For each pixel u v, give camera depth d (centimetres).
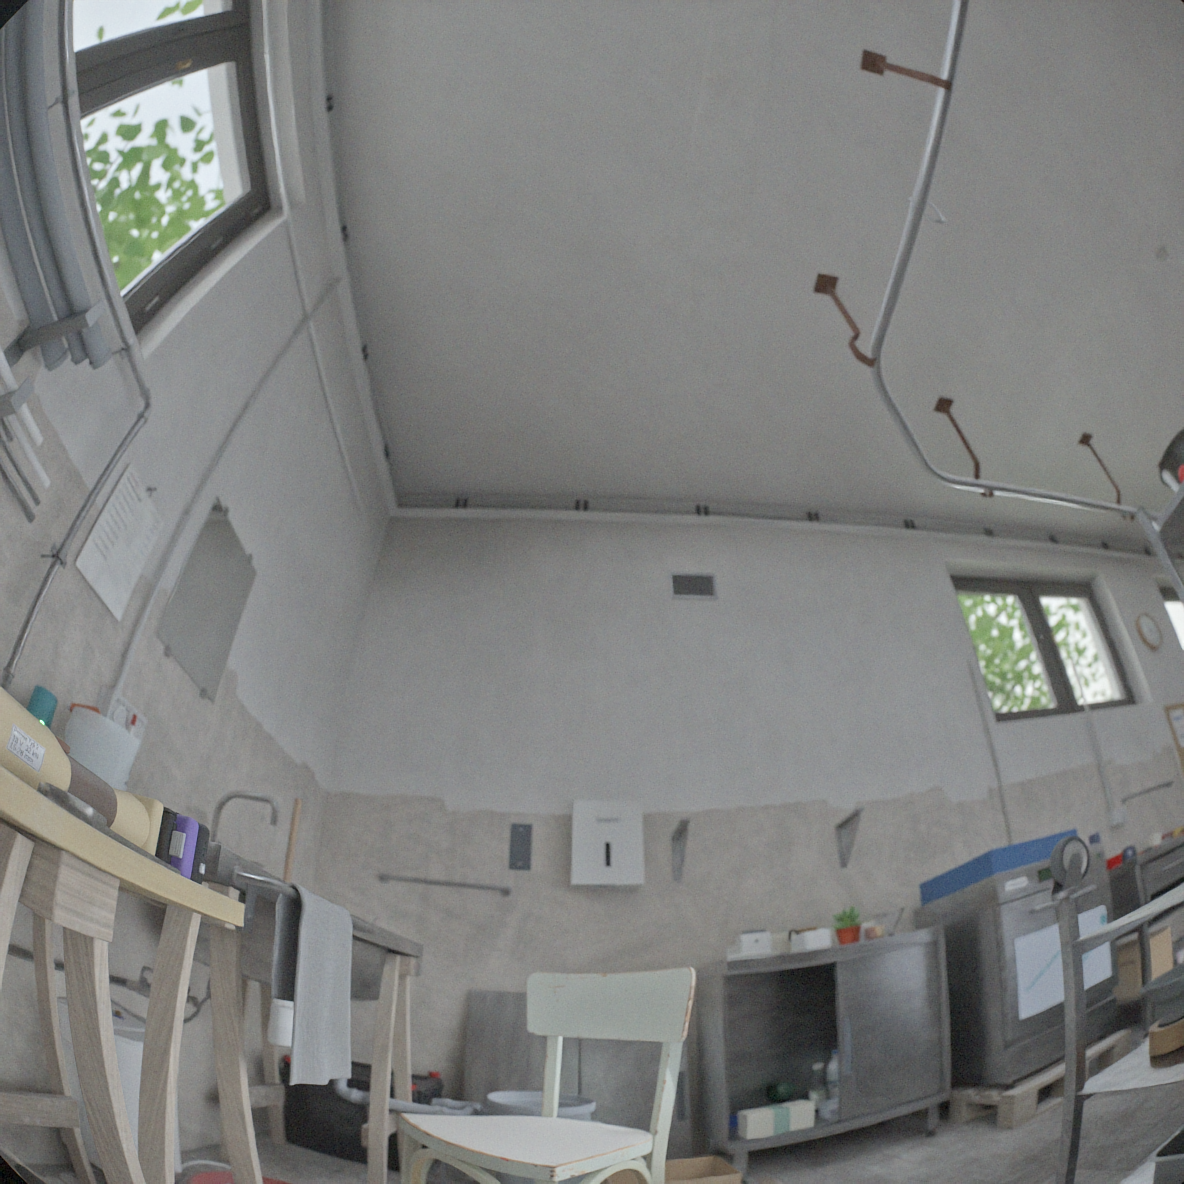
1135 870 157.1
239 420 163.2
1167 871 151.2
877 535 347.5
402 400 289.6
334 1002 73.7
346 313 233.5
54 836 25.6
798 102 170.1
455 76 163.1
